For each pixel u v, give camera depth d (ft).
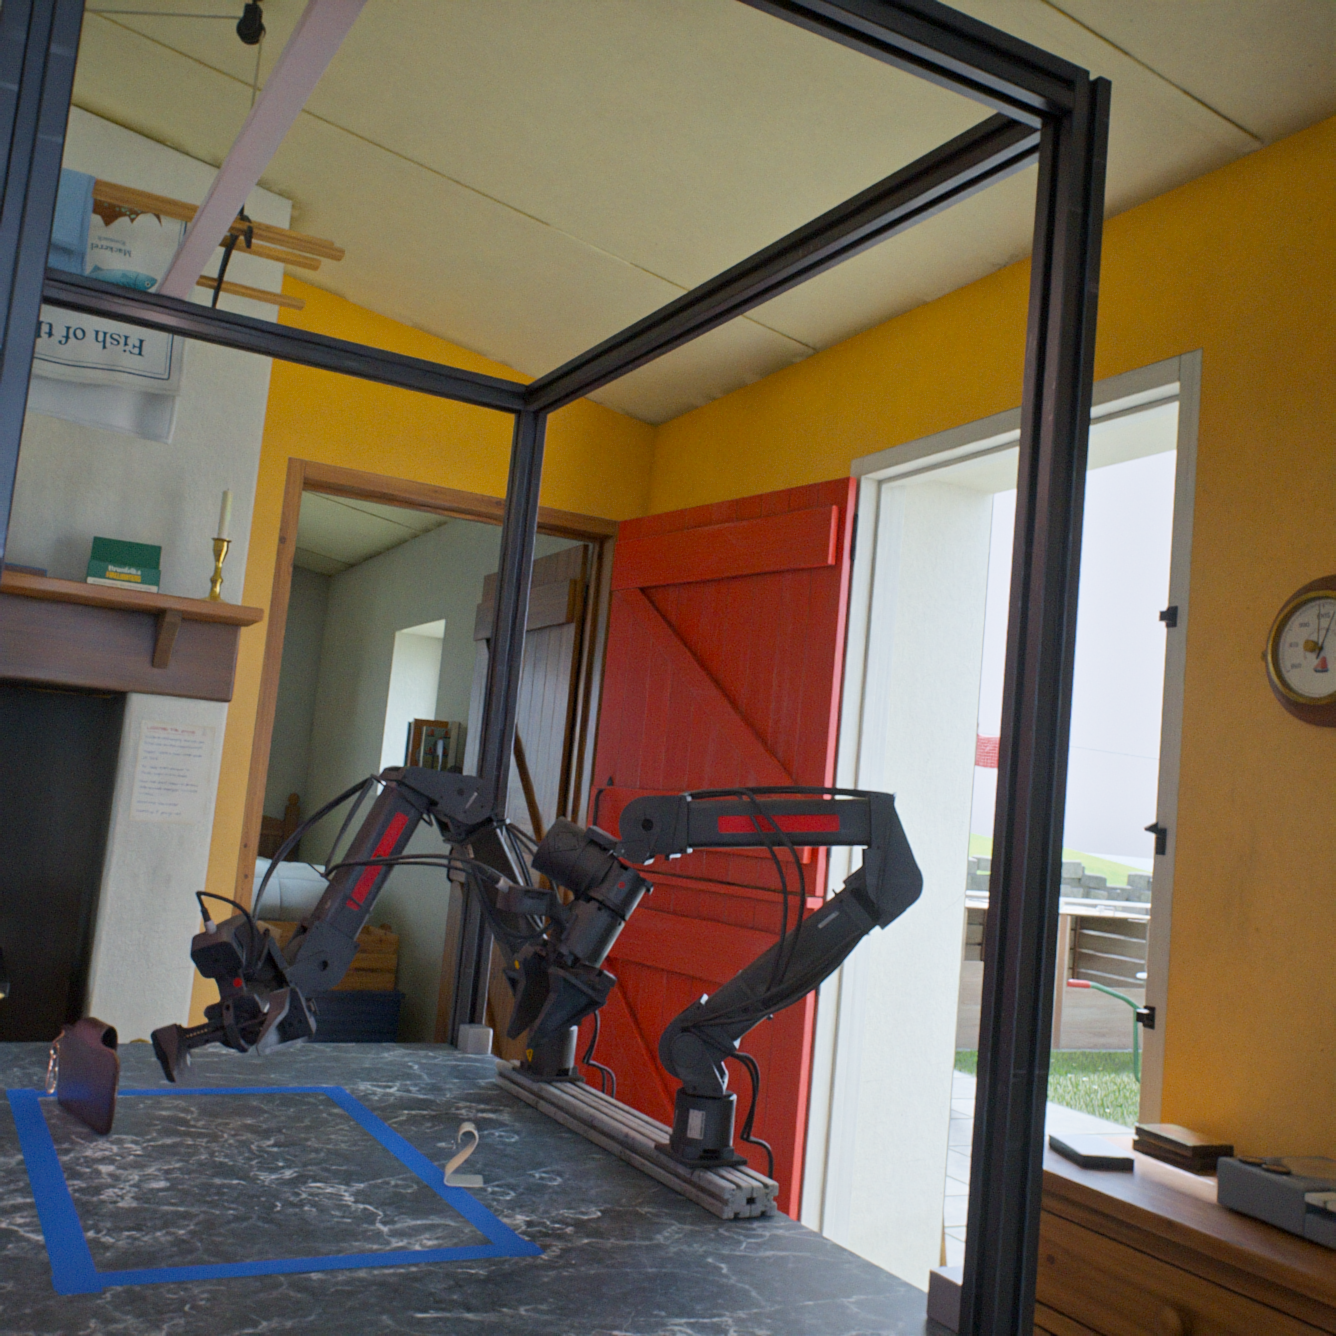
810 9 3.328
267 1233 3.688
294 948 5.130
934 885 10.012
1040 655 3.477
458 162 8.928
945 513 10.231
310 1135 4.738
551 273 10.219
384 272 10.919
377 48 7.868
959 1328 3.407
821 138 7.703
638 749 11.250
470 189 9.222
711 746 10.498
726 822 4.571
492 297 10.899
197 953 4.759
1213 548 6.834
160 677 9.370
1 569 2.351
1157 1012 6.766
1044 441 3.560
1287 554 6.438
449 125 8.506
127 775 9.310
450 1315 3.232
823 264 4.776
